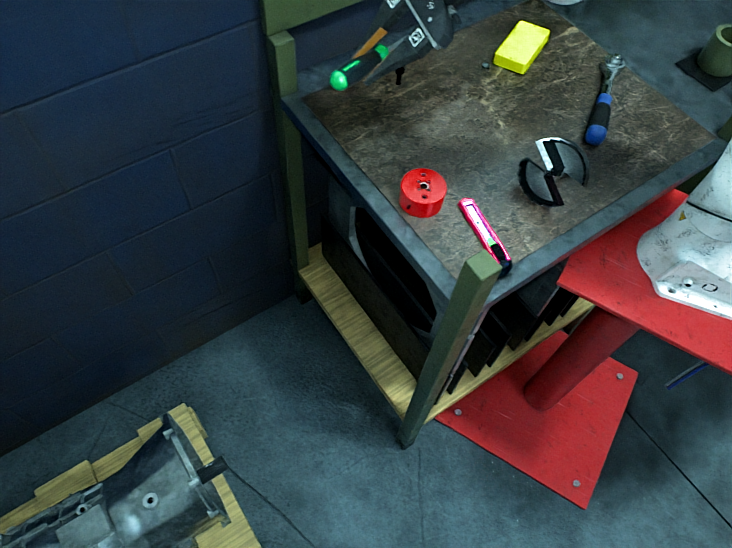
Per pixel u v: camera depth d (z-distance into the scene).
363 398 1.739
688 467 1.679
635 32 1.270
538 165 1.054
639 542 1.569
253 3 0.979
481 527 1.570
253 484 1.599
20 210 1.020
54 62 0.856
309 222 1.623
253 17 1.000
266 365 1.779
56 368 1.442
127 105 0.986
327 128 1.077
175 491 1.159
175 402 1.707
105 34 0.869
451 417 1.708
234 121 1.160
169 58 0.964
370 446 1.667
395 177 1.024
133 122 1.019
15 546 1.122
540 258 0.953
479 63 1.190
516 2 1.306
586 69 1.196
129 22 0.877
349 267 1.554
